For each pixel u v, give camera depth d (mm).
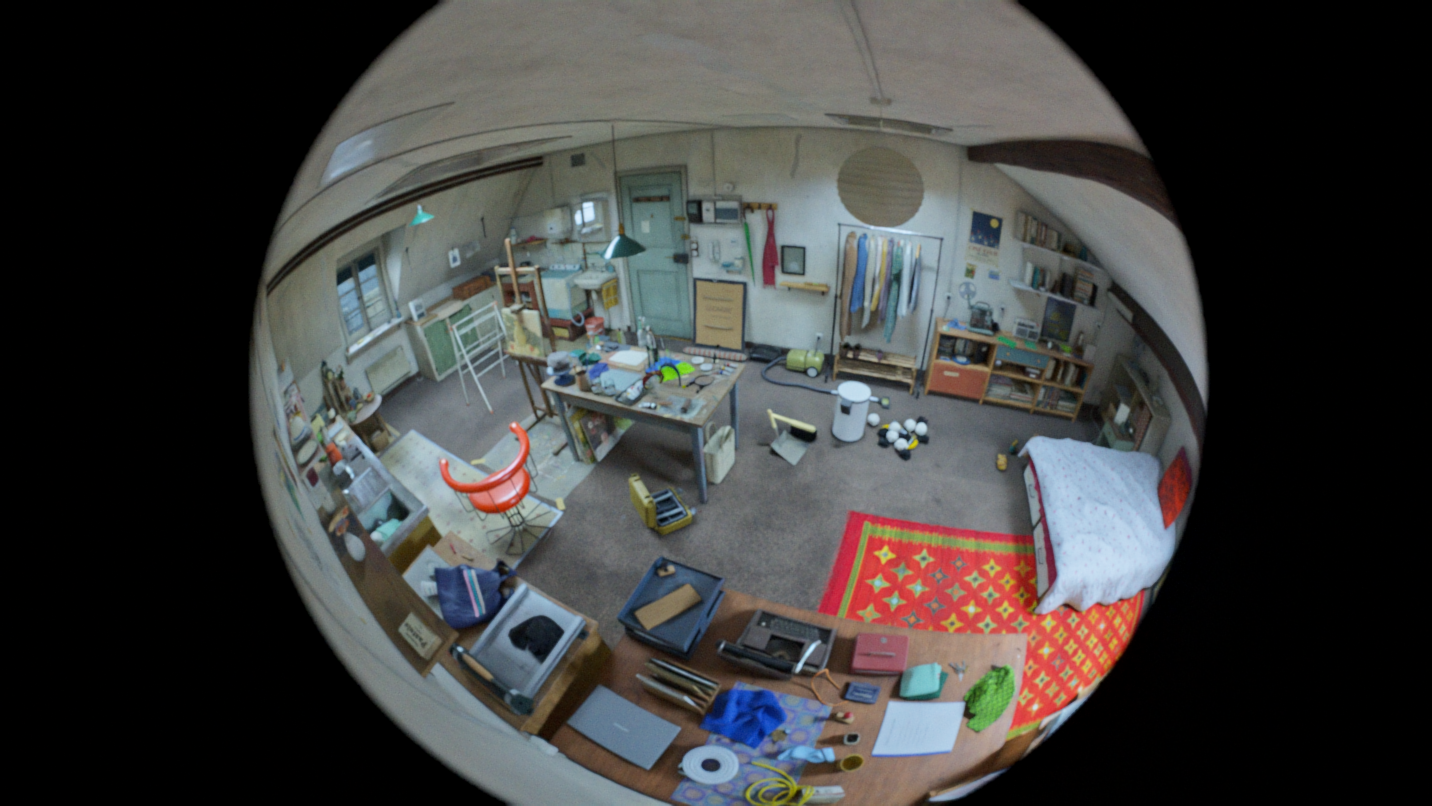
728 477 3084
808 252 4019
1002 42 309
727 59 813
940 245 3214
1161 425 1946
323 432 1840
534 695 946
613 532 2635
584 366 3067
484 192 4095
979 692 893
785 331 4572
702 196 4090
